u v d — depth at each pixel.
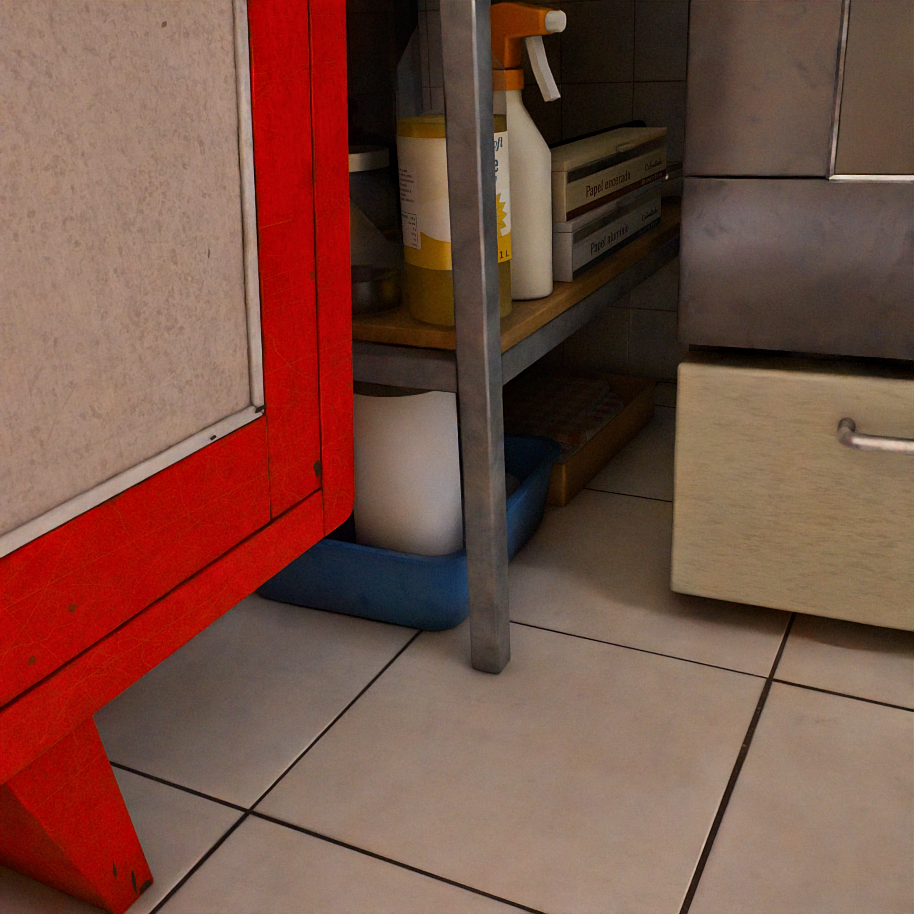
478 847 0.714
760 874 0.679
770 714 0.834
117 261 0.503
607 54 1.467
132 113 0.499
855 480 0.843
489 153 0.743
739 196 0.789
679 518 0.920
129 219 0.507
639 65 1.453
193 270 0.553
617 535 1.138
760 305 0.814
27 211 0.452
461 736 0.827
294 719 0.858
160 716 0.871
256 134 0.577
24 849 0.650
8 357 0.454
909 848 0.694
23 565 0.471
